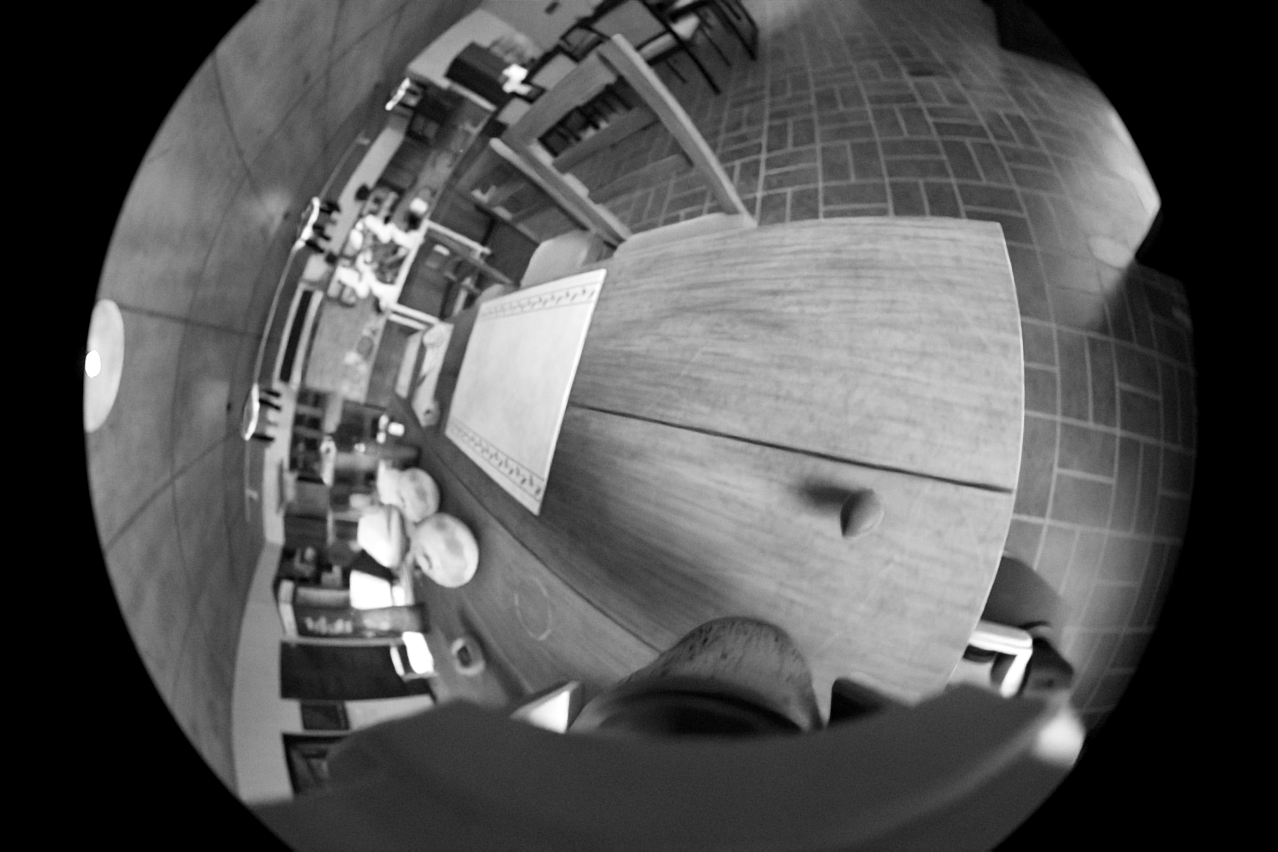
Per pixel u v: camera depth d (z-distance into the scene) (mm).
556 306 406
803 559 172
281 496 2369
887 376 160
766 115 1166
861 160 838
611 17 948
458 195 3105
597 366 332
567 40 1991
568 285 399
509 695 332
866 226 178
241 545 1943
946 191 619
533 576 335
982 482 111
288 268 2577
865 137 823
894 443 152
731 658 77
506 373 462
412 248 2464
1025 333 458
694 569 217
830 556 162
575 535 303
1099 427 252
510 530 384
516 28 3259
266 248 1694
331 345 4145
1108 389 228
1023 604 276
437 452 658
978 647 252
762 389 214
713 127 1391
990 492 107
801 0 1082
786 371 205
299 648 1870
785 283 216
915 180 696
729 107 1346
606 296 349
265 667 1186
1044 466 387
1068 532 287
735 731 54
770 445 223
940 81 532
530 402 396
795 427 194
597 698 69
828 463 176
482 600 410
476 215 3354
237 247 1093
